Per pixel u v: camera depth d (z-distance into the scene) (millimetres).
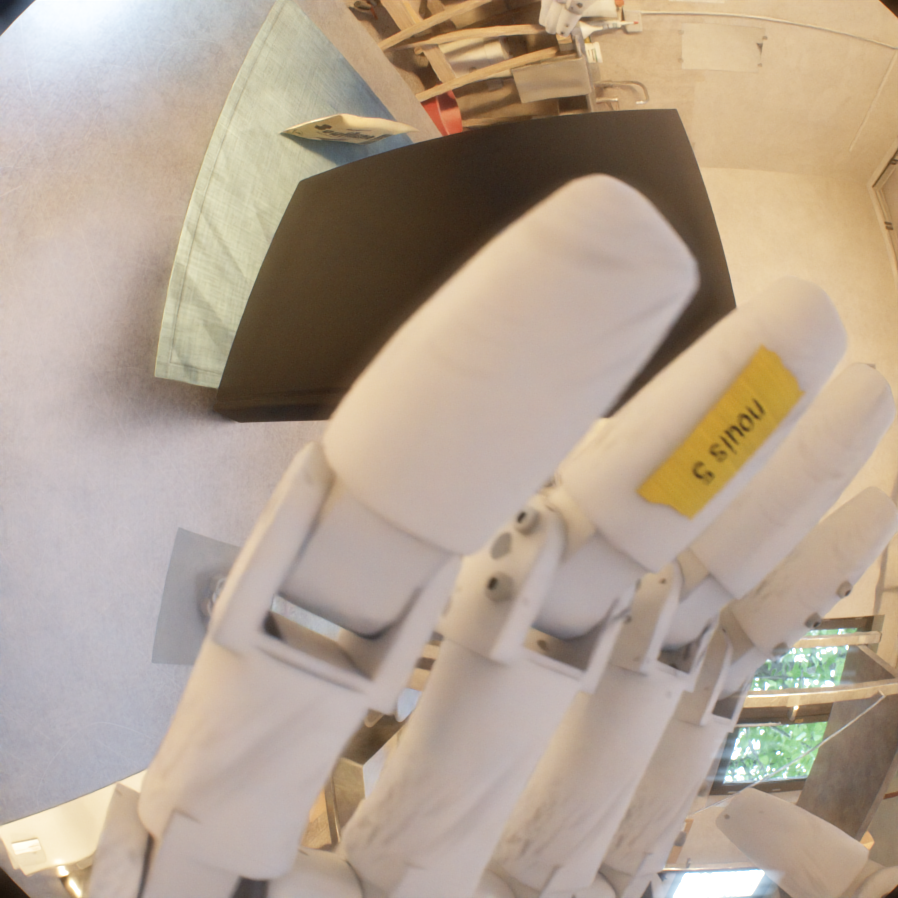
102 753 161
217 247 253
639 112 218
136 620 205
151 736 197
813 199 2201
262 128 268
